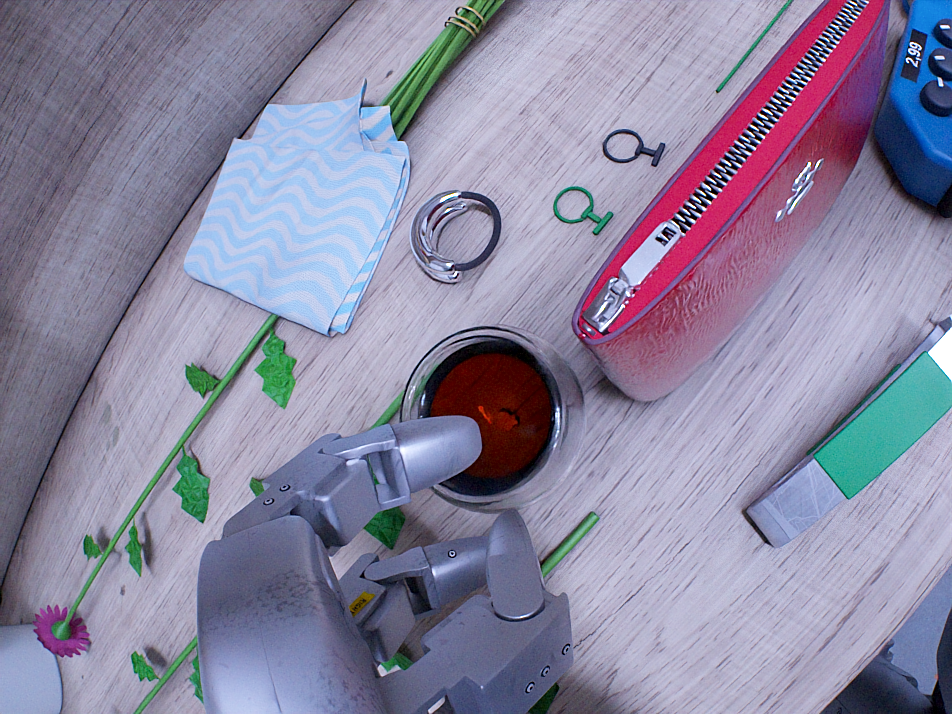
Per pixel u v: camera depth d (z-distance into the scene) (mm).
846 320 212
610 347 147
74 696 402
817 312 219
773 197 140
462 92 338
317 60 421
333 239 341
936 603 747
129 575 385
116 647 379
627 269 141
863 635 179
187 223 447
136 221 414
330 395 327
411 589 207
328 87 403
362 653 109
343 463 164
